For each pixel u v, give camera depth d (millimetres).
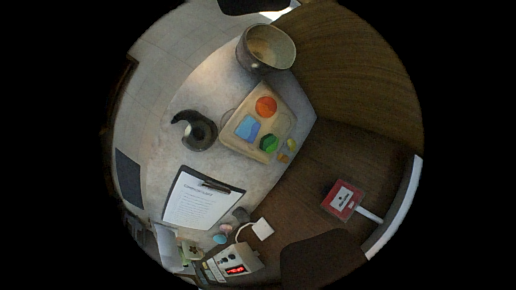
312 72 209
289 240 218
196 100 162
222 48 140
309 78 238
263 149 259
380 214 72
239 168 271
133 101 351
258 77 212
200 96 163
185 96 146
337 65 135
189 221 220
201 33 471
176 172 176
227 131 210
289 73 252
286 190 346
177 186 180
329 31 67
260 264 174
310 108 356
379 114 135
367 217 103
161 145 143
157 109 594
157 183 147
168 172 164
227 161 245
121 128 293
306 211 254
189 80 138
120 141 301
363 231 83
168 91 606
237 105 213
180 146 170
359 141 232
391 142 128
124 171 350
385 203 77
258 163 303
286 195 335
